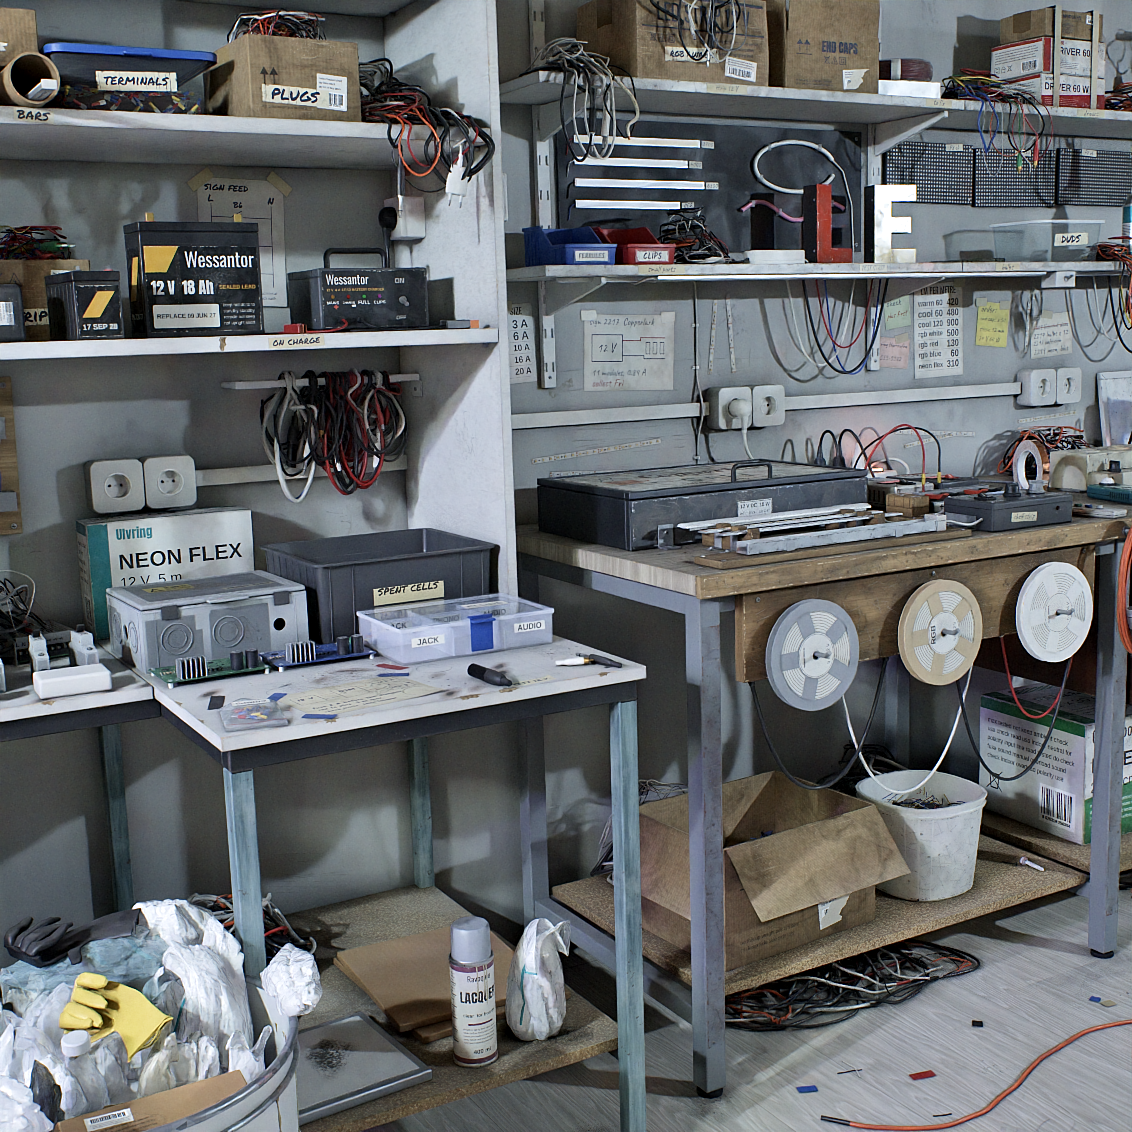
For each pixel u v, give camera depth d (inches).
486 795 111.48
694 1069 93.74
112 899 97.81
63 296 79.27
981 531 99.20
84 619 93.67
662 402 114.88
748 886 94.14
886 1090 93.41
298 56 81.43
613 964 101.86
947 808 105.12
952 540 95.63
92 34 89.79
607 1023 86.36
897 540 93.73
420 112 87.01
